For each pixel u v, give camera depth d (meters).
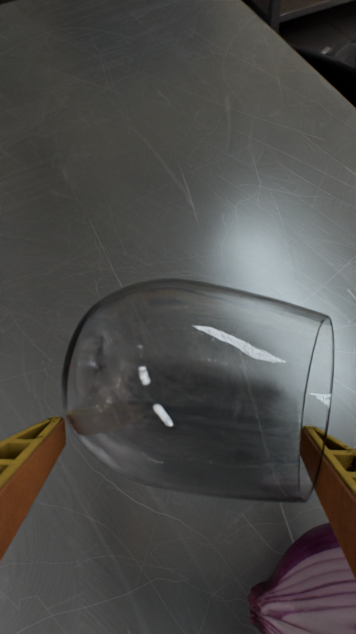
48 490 0.200
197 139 0.321
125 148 0.322
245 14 0.410
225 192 0.290
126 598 0.176
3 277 0.268
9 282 0.266
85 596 0.177
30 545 0.189
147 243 0.272
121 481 0.200
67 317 0.249
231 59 0.372
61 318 0.249
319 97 0.334
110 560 0.183
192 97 0.348
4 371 0.234
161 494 0.195
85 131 0.337
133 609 0.174
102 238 0.278
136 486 0.198
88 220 0.287
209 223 0.277
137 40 0.402
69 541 0.188
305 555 0.136
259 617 0.139
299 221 0.271
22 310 0.254
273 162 0.301
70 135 0.336
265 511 0.188
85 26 0.424
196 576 0.178
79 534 0.189
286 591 0.137
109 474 0.202
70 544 0.188
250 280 0.251
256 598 0.140
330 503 0.123
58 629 0.172
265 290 0.247
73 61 0.392
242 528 0.185
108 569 0.182
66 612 0.175
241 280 0.252
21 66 0.396
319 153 0.302
